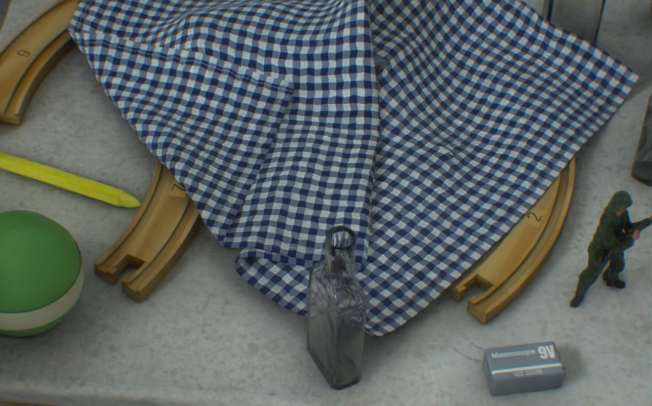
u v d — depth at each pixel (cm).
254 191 106.3
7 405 102.8
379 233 104.3
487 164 109.9
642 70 118.7
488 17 119.5
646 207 108.6
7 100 112.6
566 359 99.0
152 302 101.3
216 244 105.0
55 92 115.1
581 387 97.5
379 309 99.8
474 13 119.5
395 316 99.5
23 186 108.3
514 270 102.5
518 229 105.1
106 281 102.4
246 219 104.4
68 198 107.6
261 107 112.2
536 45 117.9
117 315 100.5
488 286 102.1
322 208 104.8
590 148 112.6
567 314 101.6
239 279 102.9
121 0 120.7
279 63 113.3
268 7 116.0
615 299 102.6
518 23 118.6
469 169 109.4
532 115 112.6
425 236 104.2
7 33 119.7
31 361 97.7
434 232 104.6
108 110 113.9
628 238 98.5
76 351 98.3
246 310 101.1
